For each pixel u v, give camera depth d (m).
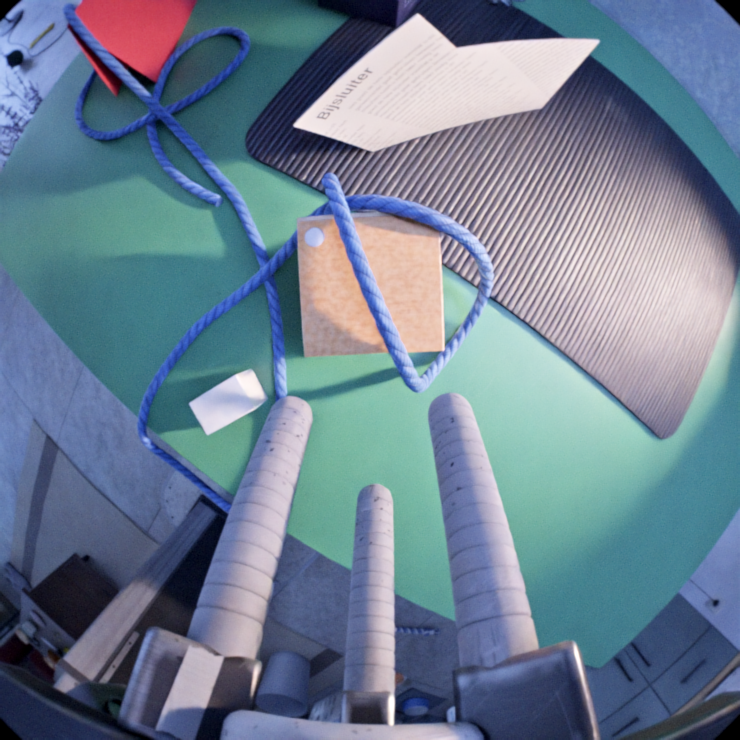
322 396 0.282
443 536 0.301
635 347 0.272
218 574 0.064
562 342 0.271
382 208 0.174
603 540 0.306
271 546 0.075
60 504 1.156
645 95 0.234
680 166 0.243
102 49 0.143
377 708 0.070
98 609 0.987
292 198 0.259
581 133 0.243
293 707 1.059
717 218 0.249
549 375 0.280
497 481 0.293
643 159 0.244
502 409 0.284
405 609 1.210
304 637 1.234
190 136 0.241
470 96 0.200
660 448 0.291
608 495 0.298
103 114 0.239
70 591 0.946
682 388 0.278
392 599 0.107
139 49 0.192
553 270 0.263
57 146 0.242
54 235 0.258
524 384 0.281
